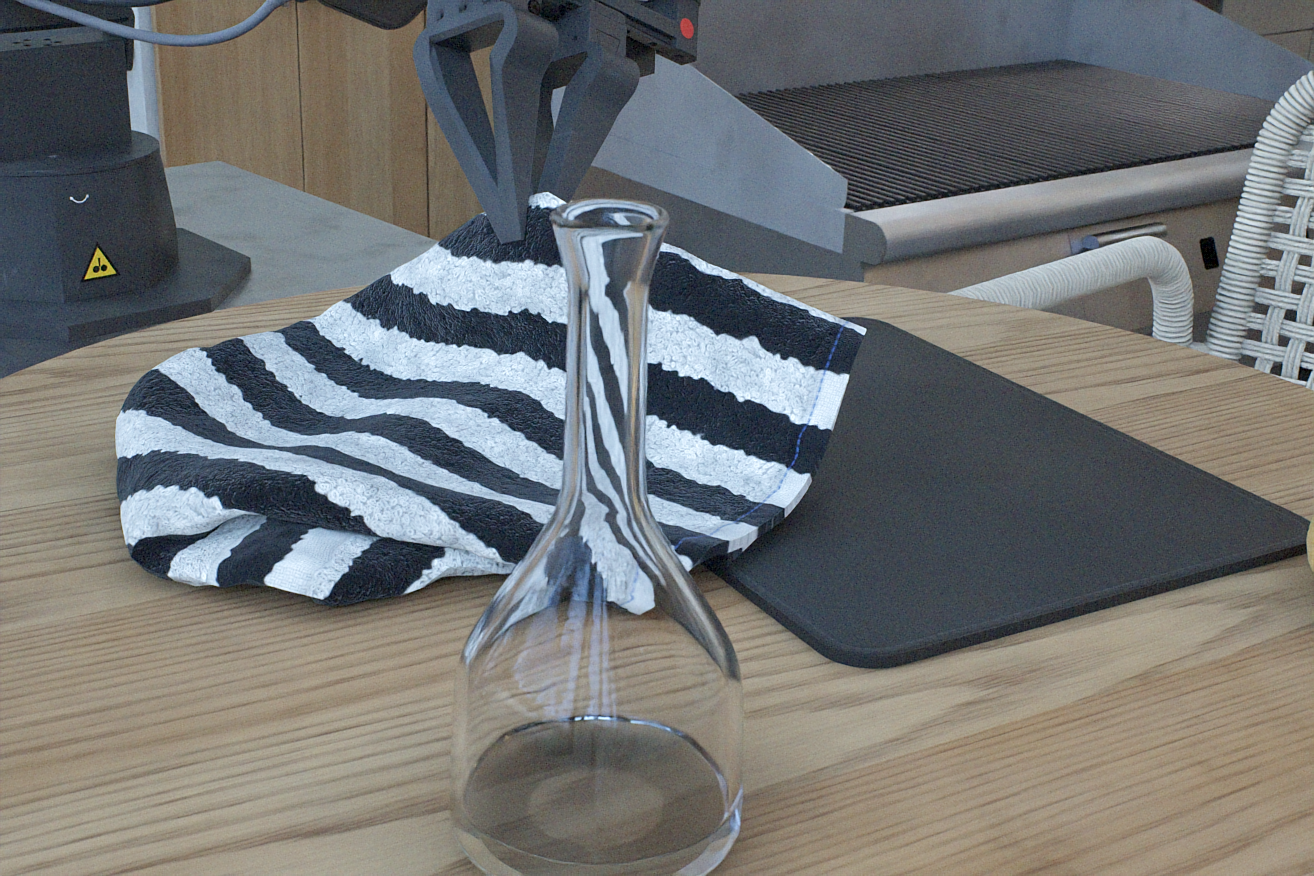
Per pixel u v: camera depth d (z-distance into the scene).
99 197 0.952
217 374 0.607
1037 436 0.650
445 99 0.600
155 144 1.001
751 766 0.439
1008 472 0.616
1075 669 0.492
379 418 0.585
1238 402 0.705
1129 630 0.515
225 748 0.439
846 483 0.602
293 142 2.924
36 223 0.940
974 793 0.431
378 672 0.477
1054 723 0.464
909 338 0.755
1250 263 1.290
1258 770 0.445
